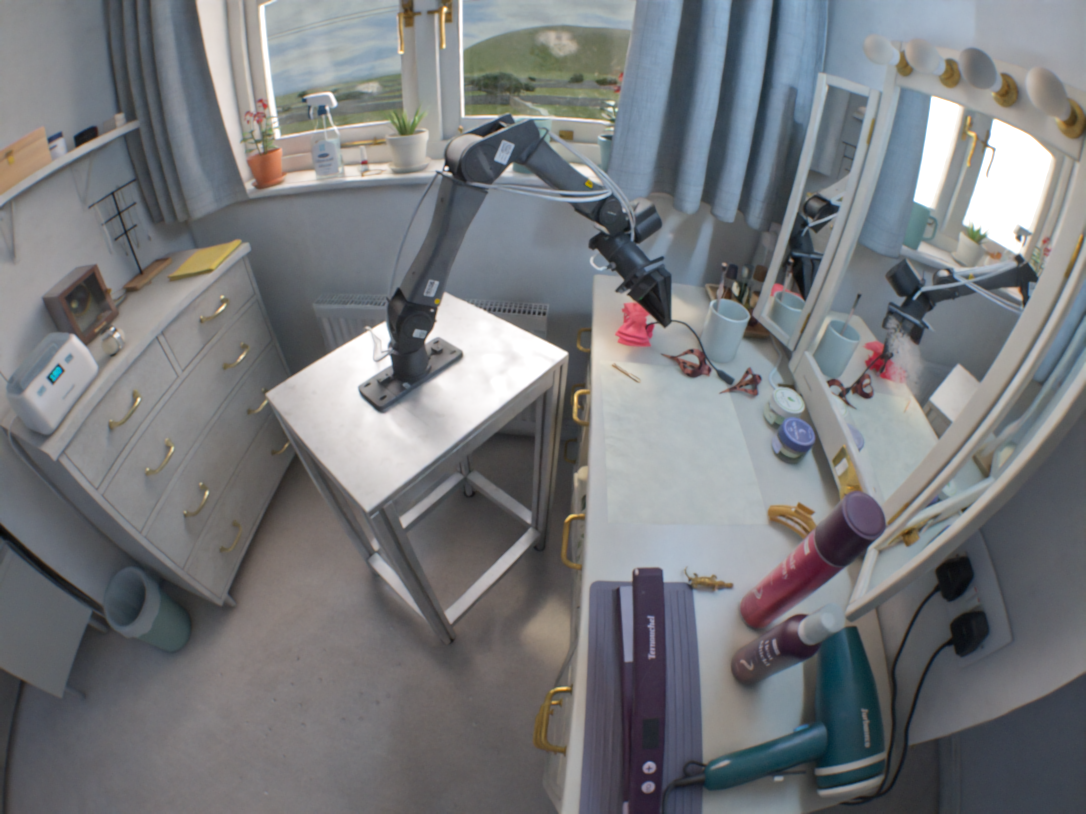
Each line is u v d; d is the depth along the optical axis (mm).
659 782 284
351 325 1266
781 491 580
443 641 1054
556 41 870
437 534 1341
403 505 604
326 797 709
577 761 335
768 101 631
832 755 263
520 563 1278
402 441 630
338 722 878
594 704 379
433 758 838
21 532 531
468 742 879
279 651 1002
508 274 1203
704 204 980
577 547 850
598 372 766
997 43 152
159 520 777
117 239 840
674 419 686
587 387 1052
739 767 291
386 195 1061
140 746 636
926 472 352
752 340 858
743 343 848
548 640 1101
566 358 792
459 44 887
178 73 633
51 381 478
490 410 681
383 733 874
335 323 1270
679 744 340
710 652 418
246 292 1073
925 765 604
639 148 763
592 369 777
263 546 1251
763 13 495
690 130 710
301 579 1184
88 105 548
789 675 383
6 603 457
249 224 1138
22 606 519
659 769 291
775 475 602
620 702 380
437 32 851
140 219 913
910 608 373
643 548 522
